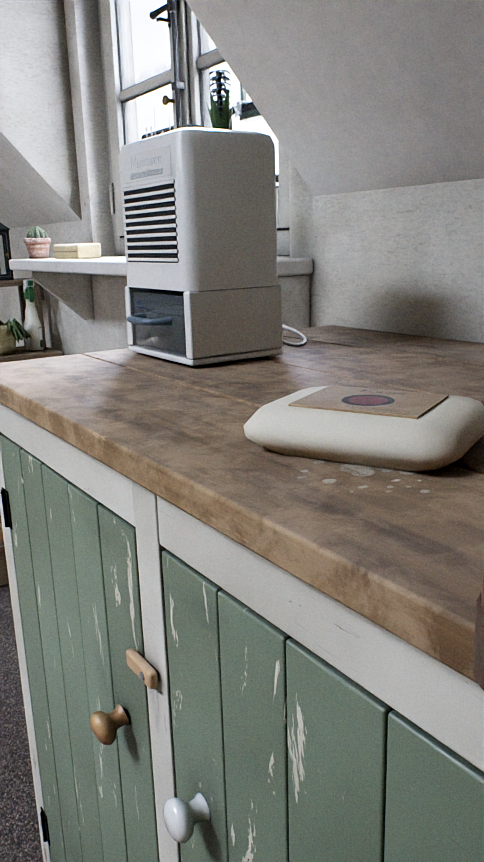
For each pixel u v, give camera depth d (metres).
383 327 1.112
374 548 0.333
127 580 0.604
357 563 0.318
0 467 0.904
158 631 0.565
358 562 0.319
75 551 0.707
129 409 0.627
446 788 0.320
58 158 1.960
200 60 1.512
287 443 0.465
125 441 0.526
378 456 0.435
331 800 0.399
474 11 0.738
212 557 0.471
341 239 1.158
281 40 0.948
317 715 0.397
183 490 0.443
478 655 0.229
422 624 0.286
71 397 0.684
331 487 0.416
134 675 0.628
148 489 0.488
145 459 0.484
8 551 0.943
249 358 0.852
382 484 0.419
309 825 0.424
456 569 0.309
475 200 0.935
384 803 0.363
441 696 0.314
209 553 0.473
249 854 0.496
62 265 1.605
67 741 0.856
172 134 0.765
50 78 1.908
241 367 0.820
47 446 0.729
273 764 0.447
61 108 1.939
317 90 0.982
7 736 1.481
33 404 0.674
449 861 0.327
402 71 0.861
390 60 0.859
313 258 1.223
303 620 0.394
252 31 0.969
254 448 0.499
